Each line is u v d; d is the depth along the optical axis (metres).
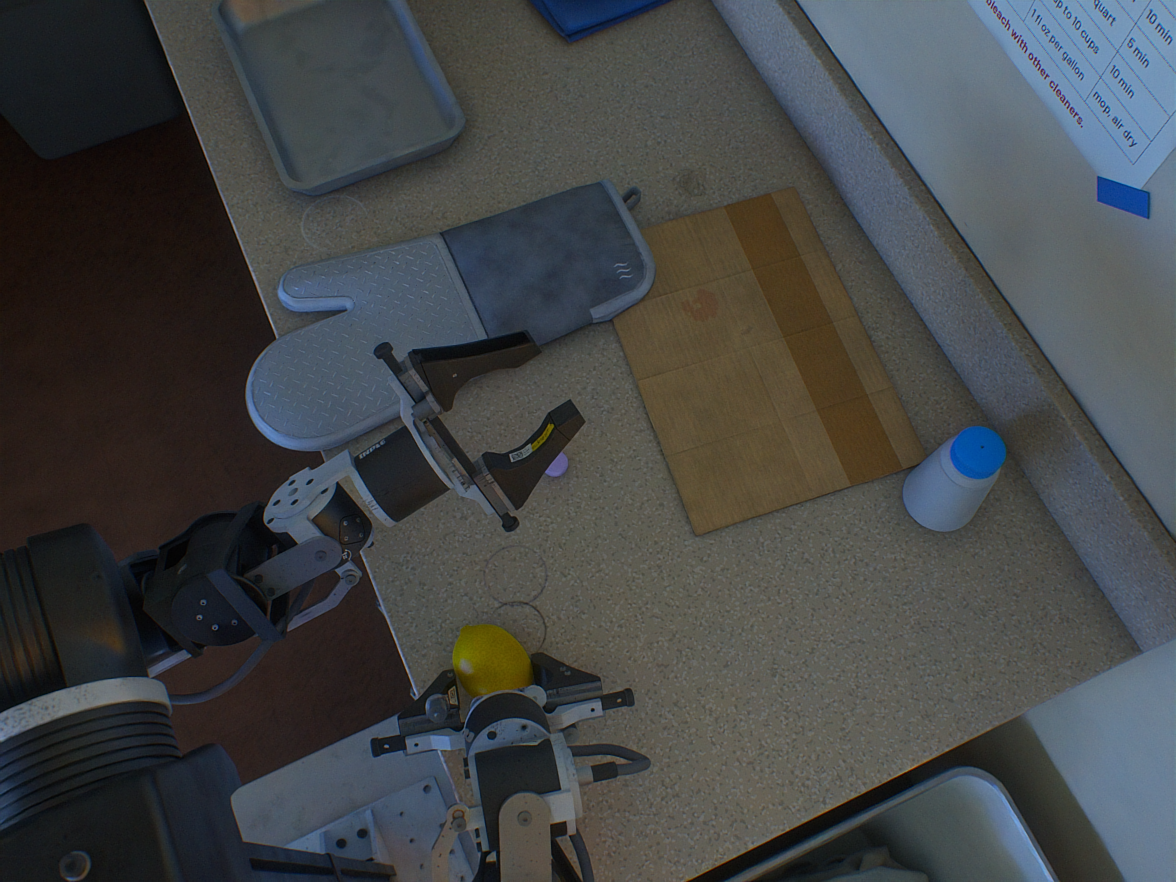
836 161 1.005
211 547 0.747
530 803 0.599
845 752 0.825
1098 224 0.732
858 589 0.875
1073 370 0.823
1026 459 0.902
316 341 0.937
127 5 1.900
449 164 1.040
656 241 1.000
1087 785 1.071
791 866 1.545
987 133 0.806
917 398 0.943
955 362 0.948
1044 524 0.897
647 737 0.829
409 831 1.194
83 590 0.553
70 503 1.855
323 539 0.730
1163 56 0.623
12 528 1.837
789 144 1.050
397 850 1.186
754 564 0.883
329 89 1.072
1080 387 0.823
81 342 1.978
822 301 0.976
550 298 0.947
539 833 0.600
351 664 1.748
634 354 0.954
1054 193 0.761
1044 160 0.757
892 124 0.923
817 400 0.937
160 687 0.574
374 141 1.047
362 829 1.184
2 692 0.538
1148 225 0.688
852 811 1.660
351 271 0.964
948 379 0.950
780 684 0.845
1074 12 0.674
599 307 0.951
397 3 1.078
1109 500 0.815
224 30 1.060
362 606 1.785
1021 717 1.150
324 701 1.724
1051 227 0.779
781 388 0.941
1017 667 0.851
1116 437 0.806
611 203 0.980
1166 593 0.795
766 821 0.805
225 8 1.080
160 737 0.553
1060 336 0.821
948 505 0.852
